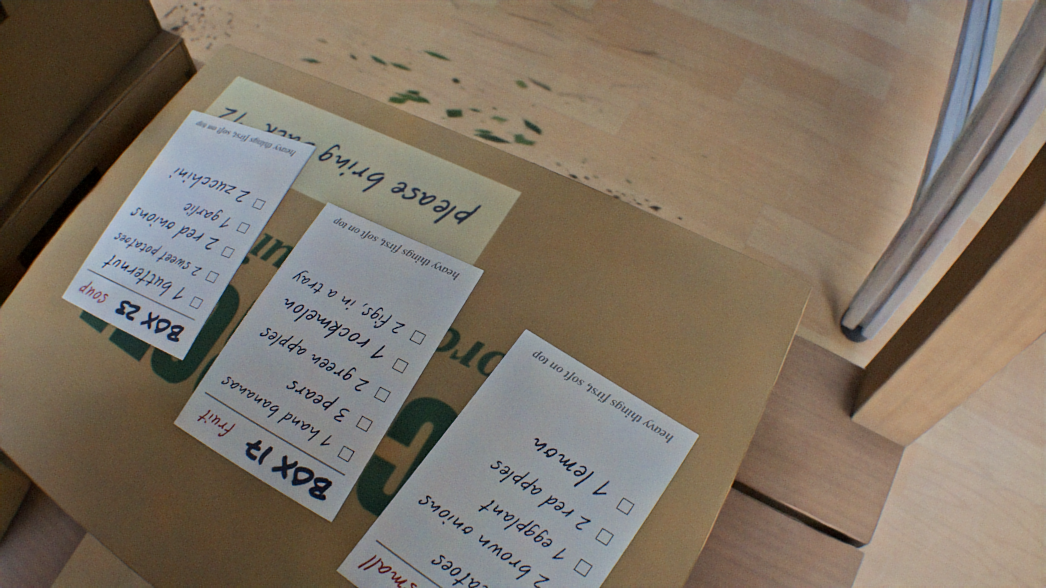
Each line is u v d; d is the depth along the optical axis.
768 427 0.544
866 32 1.038
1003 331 0.379
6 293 0.459
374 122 0.458
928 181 0.630
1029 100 0.451
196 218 0.425
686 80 0.979
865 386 0.538
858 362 0.783
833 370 0.564
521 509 0.345
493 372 0.378
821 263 0.843
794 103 0.962
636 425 0.364
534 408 0.369
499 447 0.359
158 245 0.416
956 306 0.391
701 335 0.388
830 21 1.047
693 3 1.057
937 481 0.715
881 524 0.696
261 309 0.395
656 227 0.419
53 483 0.346
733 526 0.509
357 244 0.414
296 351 0.384
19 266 0.462
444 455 0.357
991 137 0.506
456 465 0.355
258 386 0.374
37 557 0.487
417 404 0.371
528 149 0.922
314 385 0.375
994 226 0.372
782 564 0.494
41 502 0.509
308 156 0.445
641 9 1.048
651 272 0.406
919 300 0.819
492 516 0.343
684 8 1.051
